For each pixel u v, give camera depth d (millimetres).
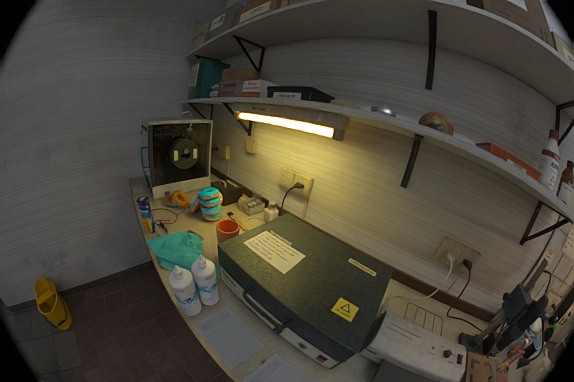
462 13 140
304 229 592
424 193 505
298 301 333
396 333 308
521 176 155
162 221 687
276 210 854
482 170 356
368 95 556
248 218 870
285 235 544
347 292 368
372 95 547
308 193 786
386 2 250
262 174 979
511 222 287
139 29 575
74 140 544
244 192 1094
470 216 402
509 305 170
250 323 391
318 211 797
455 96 364
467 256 394
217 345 308
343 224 730
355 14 355
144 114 914
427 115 335
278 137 856
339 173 698
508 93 222
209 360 747
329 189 741
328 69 621
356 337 258
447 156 432
